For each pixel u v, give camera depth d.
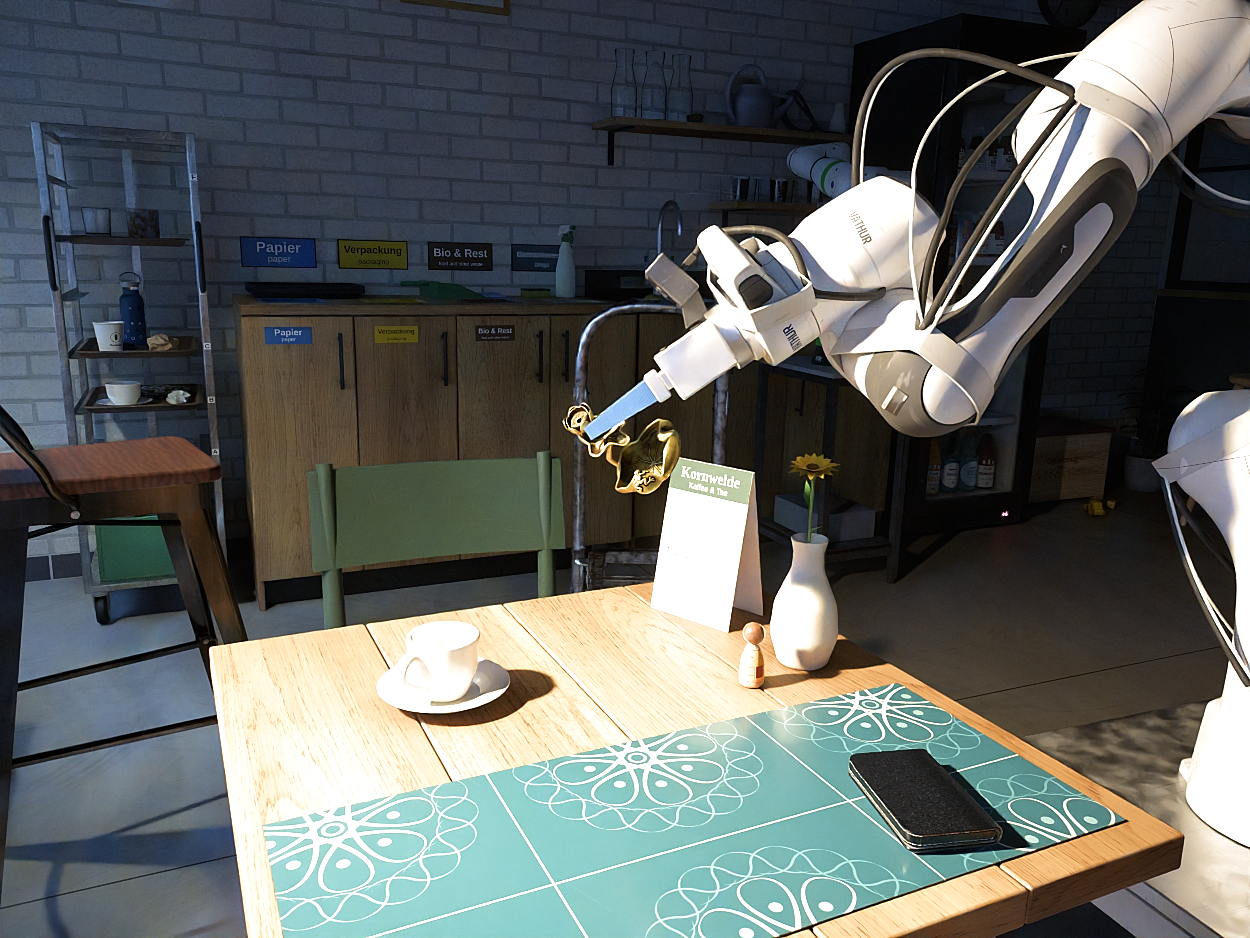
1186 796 0.923
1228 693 0.880
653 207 3.809
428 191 3.449
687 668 0.923
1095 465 4.567
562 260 3.590
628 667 0.922
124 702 2.404
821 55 3.967
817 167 3.329
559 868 0.622
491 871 0.618
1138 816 0.702
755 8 3.807
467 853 0.635
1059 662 2.768
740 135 3.712
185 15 3.045
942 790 0.693
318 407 2.920
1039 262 0.740
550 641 0.977
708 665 0.930
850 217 0.772
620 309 2.533
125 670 2.579
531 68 3.504
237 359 3.226
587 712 0.832
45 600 3.056
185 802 1.988
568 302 3.283
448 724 0.806
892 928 0.578
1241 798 0.858
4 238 2.979
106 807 1.968
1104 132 0.754
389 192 3.398
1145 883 0.798
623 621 1.034
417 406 3.041
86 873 1.768
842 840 0.659
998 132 0.813
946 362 0.733
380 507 1.445
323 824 0.664
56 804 1.977
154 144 3.011
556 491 1.527
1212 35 0.749
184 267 3.189
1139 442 5.154
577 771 0.736
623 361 3.295
